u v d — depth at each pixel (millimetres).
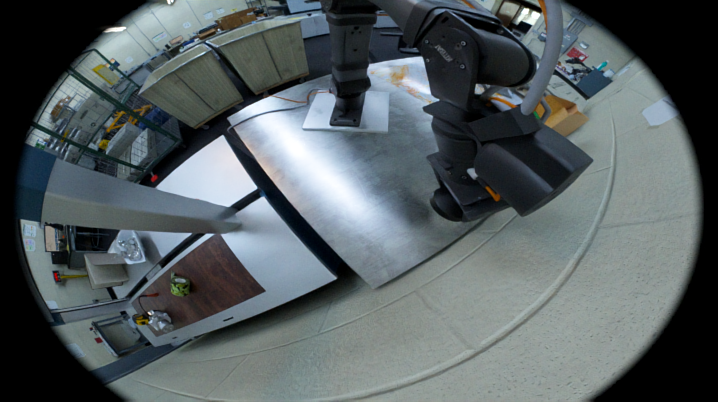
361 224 400
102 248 1105
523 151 80
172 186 421
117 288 334
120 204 112
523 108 57
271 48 806
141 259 336
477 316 135
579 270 88
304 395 88
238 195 413
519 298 120
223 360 226
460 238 414
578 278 82
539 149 69
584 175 197
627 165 88
